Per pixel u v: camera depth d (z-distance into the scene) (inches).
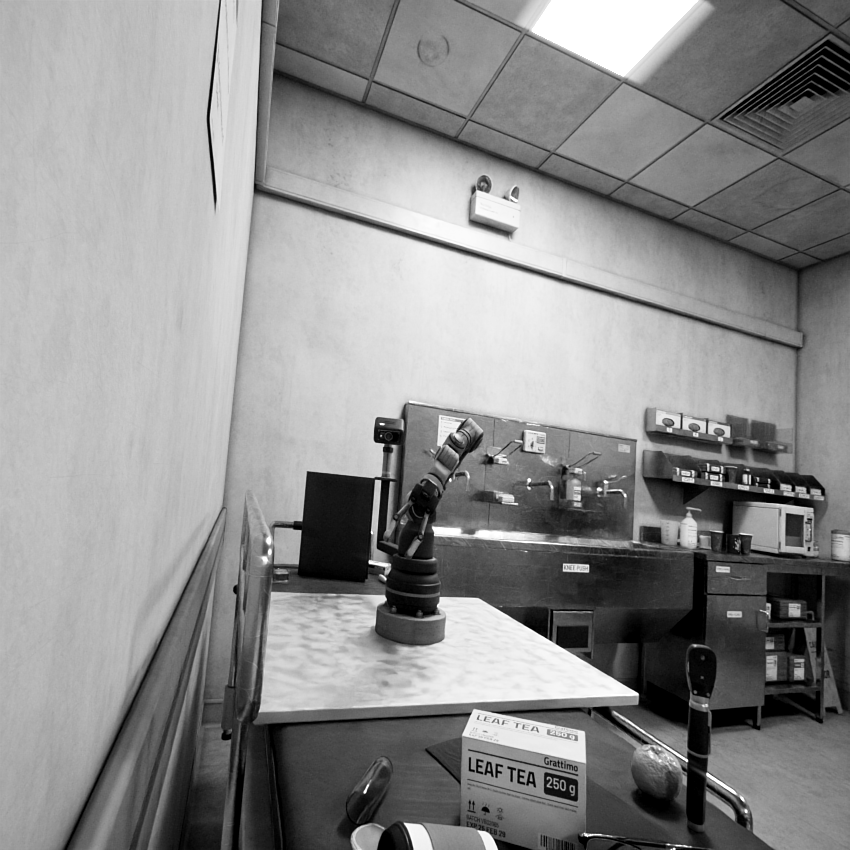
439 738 28.47
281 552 100.40
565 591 98.82
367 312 109.05
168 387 18.75
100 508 11.08
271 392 101.03
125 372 12.12
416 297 113.39
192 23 16.45
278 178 101.48
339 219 107.68
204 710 94.06
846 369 146.57
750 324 150.23
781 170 117.15
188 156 18.21
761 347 154.36
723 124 105.07
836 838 80.52
